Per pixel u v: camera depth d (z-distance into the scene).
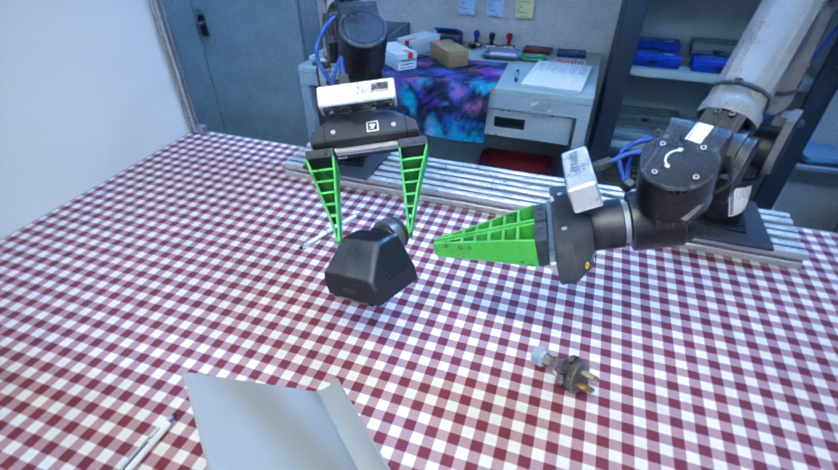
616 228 0.443
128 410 0.525
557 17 1.901
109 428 0.508
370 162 0.916
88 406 0.529
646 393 0.538
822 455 0.479
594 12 1.847
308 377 0.558
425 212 0.839
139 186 0.919
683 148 0.384
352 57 0.554
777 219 0.761
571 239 0.421
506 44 1.983
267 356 0.583
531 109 1.597
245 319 0.634
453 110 1.667
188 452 0.485
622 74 1.526
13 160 0.777
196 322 0.630
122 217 0.833
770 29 0.451
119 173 0.962
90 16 0.849
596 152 1.701
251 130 2.212
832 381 0.550
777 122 0.636
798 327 0.616
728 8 1.677
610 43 1.889
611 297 0.663
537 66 1.745
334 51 0.630
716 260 0.727
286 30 1.855
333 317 0.636
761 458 0.477
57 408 0.528
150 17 0.963
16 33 0.747
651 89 1.909
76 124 0.863
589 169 0.426
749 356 0.579
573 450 0.484
